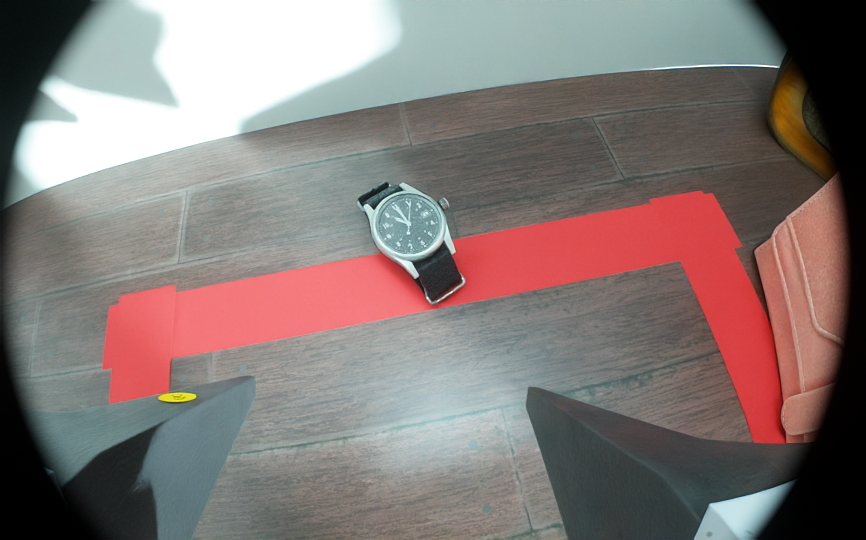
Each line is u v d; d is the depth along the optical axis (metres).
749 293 0.191
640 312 0.190
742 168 0.226
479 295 0.198
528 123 0.247
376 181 0.233
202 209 0.231
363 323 0.195
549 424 0.082
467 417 0.174
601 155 0.234
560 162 0.233
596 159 0.233
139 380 0.187
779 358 0.170
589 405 0.079
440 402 0.177
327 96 0.245
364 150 0.244
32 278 0.218
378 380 0.183
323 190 0.232
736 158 0.230
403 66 0.235
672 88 0.258
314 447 0.171
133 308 0.205
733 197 0.217
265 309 0.201
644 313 0.190
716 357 0.178
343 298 0.201
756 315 0.185
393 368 0.185
